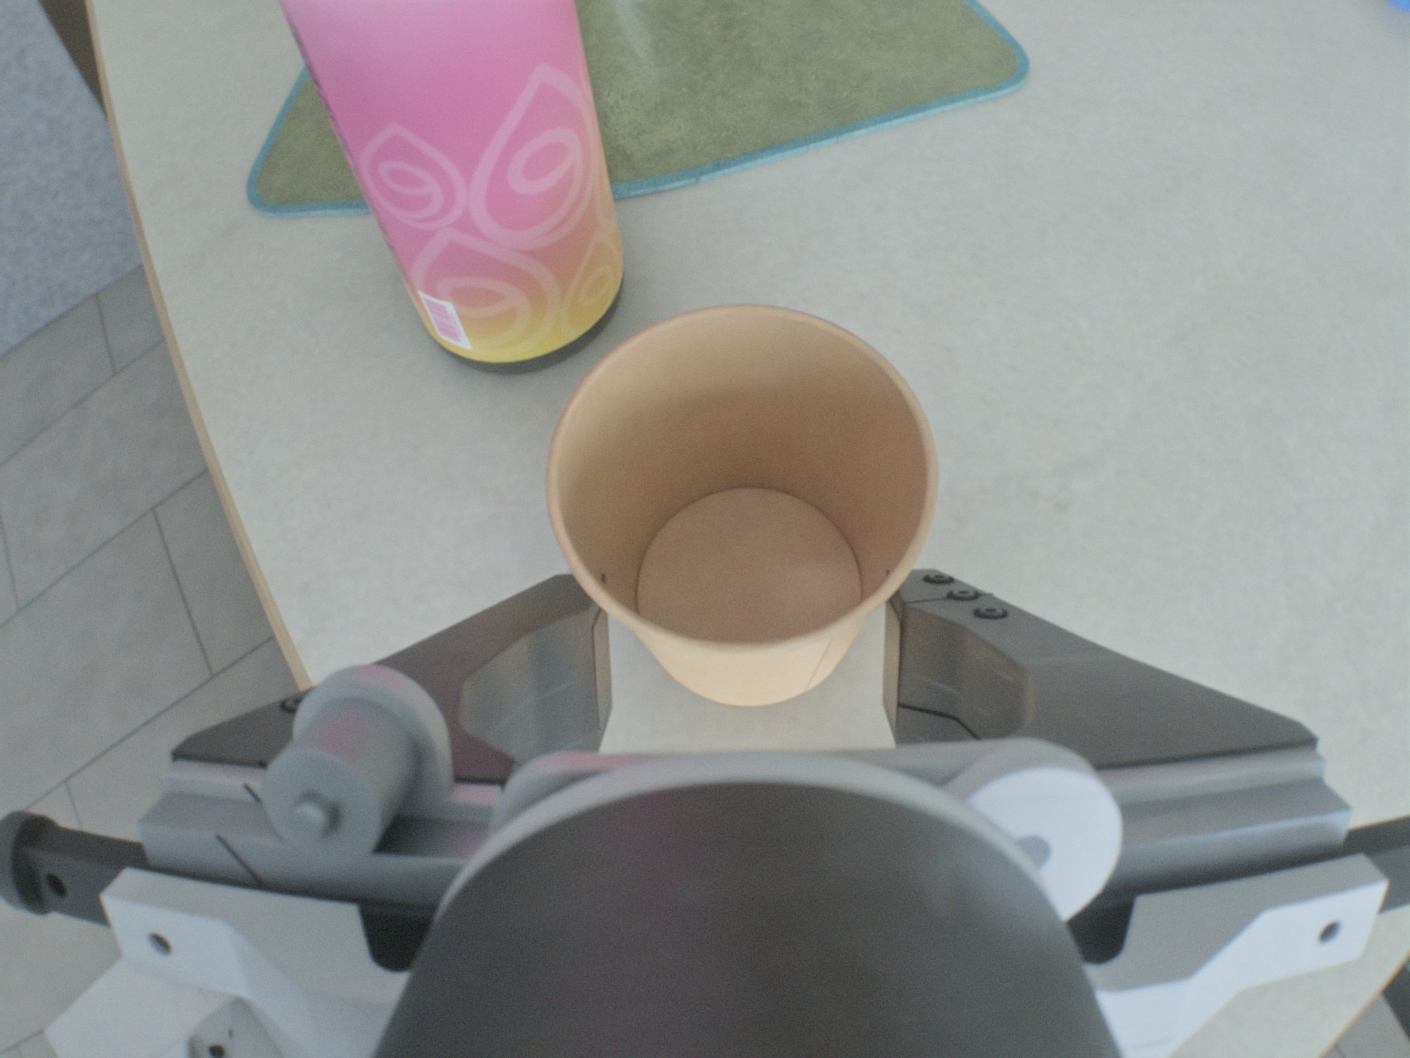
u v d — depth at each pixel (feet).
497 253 0.635
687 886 0.172
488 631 0.468
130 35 1.102
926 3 0.949
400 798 0.285
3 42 3.221
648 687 0.665
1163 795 0.297
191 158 0.946
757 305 0.545
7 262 4.261
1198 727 0.328
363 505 0.739
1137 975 0.232
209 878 0.289
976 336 0.766
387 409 0.774
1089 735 0.332
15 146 3.735
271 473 0.758
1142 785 0.296
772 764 0.219
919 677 0.492
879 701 0.650
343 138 0.555
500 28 0.483
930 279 0.793
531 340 0.728
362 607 0.703
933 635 0.479
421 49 0.470
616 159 0.853
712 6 0.961
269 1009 0.261
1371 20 0.973
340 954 0.254
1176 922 0.253
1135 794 0.297
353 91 0.498
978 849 0.205
